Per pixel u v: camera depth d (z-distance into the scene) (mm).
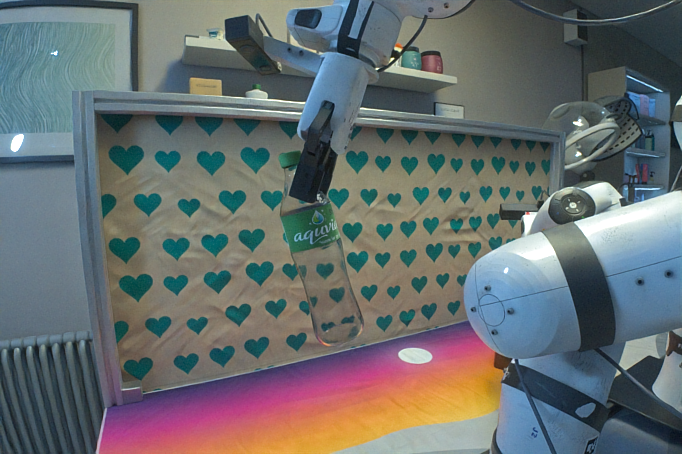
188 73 1404
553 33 2391
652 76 3181
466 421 703
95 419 1246
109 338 722
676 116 486
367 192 1011
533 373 358
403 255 1092
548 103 2424
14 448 1162
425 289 1145
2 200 1155
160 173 772
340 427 696
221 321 867
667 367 658
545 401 340
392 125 978
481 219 1224
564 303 266
